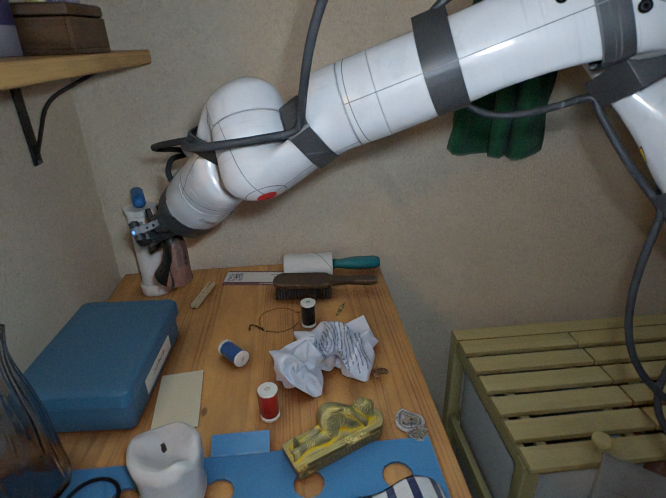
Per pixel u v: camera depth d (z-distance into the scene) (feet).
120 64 2.000
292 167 1.199
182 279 2.209
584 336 3.364
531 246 3.437
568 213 3.345
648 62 1.021
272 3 2.572
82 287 2.652
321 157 1.200
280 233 3.191
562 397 2.809
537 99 2.682
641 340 3.332
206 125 1.312
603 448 2.387
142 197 2.580
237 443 1.750
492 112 1.266
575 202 3.311
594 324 3.499
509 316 3.707
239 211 3.091
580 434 2.561
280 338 2.414
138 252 2.741
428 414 1.907
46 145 2.362
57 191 2.442
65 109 2.583
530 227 3.365
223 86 1.228
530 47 0.971
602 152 3.161
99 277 2.882
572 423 2.621
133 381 1.832
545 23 0.948
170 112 2.772
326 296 2.761
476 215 3.278
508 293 3.606
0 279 1.937
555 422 2.631
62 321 2.411
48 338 2.270
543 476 2.604
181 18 2.561
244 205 3.076
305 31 2.651
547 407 2.738
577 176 3.222
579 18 0.928
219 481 1.641
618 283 3.669
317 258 2.959
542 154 3.125
